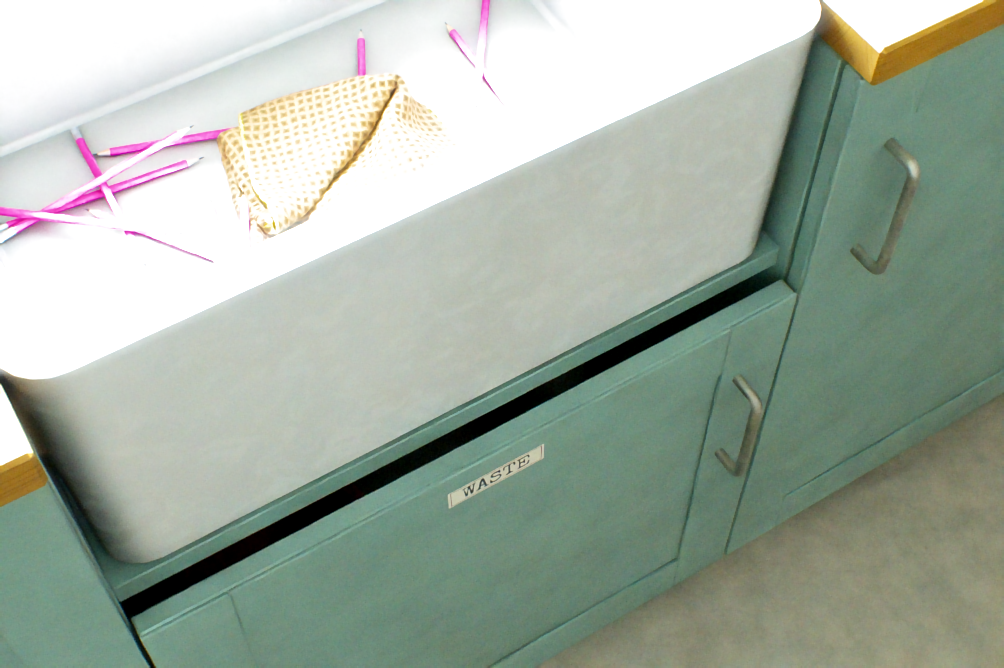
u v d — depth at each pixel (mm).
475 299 988
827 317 1265
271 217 1117
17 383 814
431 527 1140
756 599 1694
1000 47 1065
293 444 1000
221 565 1477
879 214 1165
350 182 1154
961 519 1756
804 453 1513
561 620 1484
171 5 1196
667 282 1127
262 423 958
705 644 1662
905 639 1665
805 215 1137
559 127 913
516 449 1119
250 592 1053
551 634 1486
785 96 1012
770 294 1194
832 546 1735
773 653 1655
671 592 1700
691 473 1376
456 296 971
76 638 965
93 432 863
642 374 1148
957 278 1379
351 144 1180
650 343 1528
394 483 1091
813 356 1314
